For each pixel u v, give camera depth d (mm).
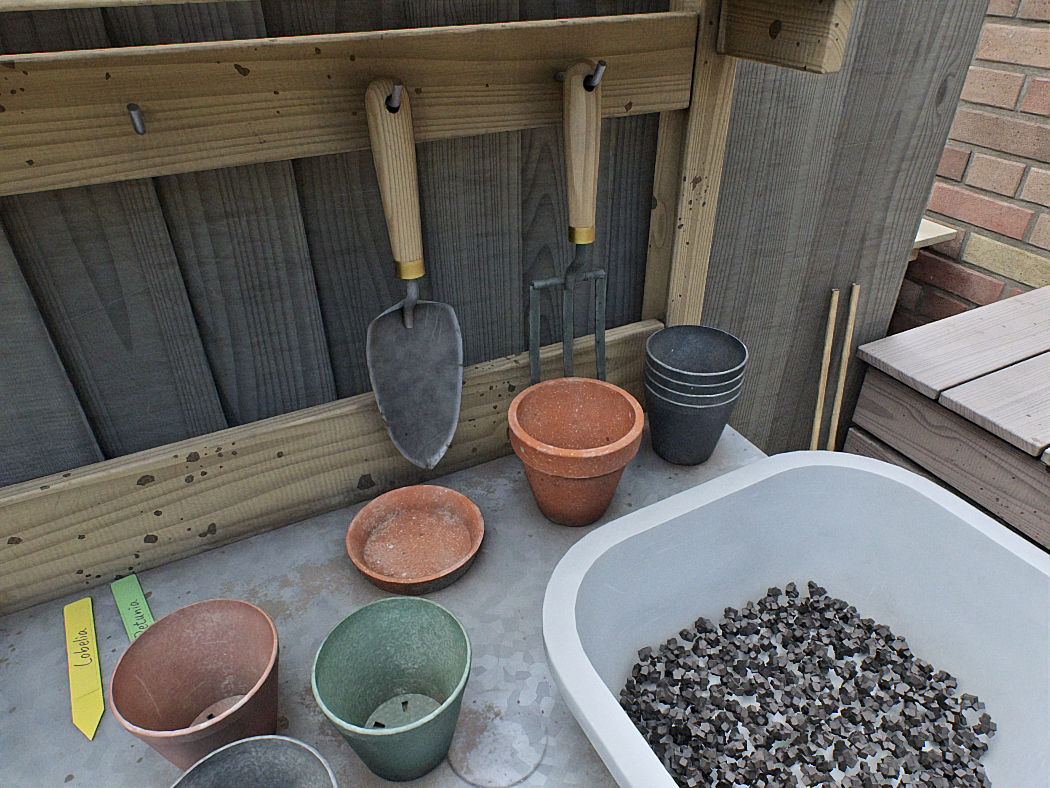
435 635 440
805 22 478
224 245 534
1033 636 415
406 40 454
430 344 550
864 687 441
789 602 500
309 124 453
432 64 469
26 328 496
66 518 510
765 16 507
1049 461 763
